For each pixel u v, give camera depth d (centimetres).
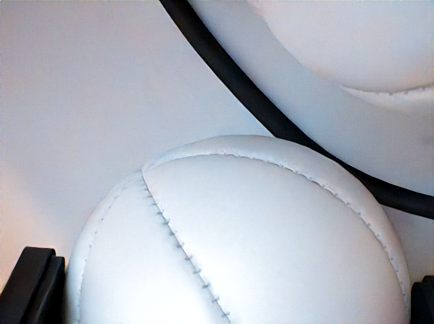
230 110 15.6
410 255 15.9
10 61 16.6
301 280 10.7
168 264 10.9
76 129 16.9
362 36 7.7
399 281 12.5
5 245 19.1
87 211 17.9
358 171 15.1
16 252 19.1
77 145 17.1
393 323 11.7
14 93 17.0
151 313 10.7
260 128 15.6
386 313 11.5
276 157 12.3
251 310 10.5
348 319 10.9
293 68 14.8
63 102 16.7
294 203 11.4
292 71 14.8
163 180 12.0
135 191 12.2
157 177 12.2
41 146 17.4
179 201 11.5
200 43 14.6
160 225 11.4
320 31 8.1
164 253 11.0
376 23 7.5
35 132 17.3
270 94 15.2
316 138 15.3
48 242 18.7
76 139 17.0
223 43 15.0
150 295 10.8
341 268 11.1
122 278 11.2
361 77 8.5
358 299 11.1
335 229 11.4
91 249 12.1
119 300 11.1
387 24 7.4
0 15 16.2
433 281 12.7
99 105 16.5
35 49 16.3
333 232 11.3
